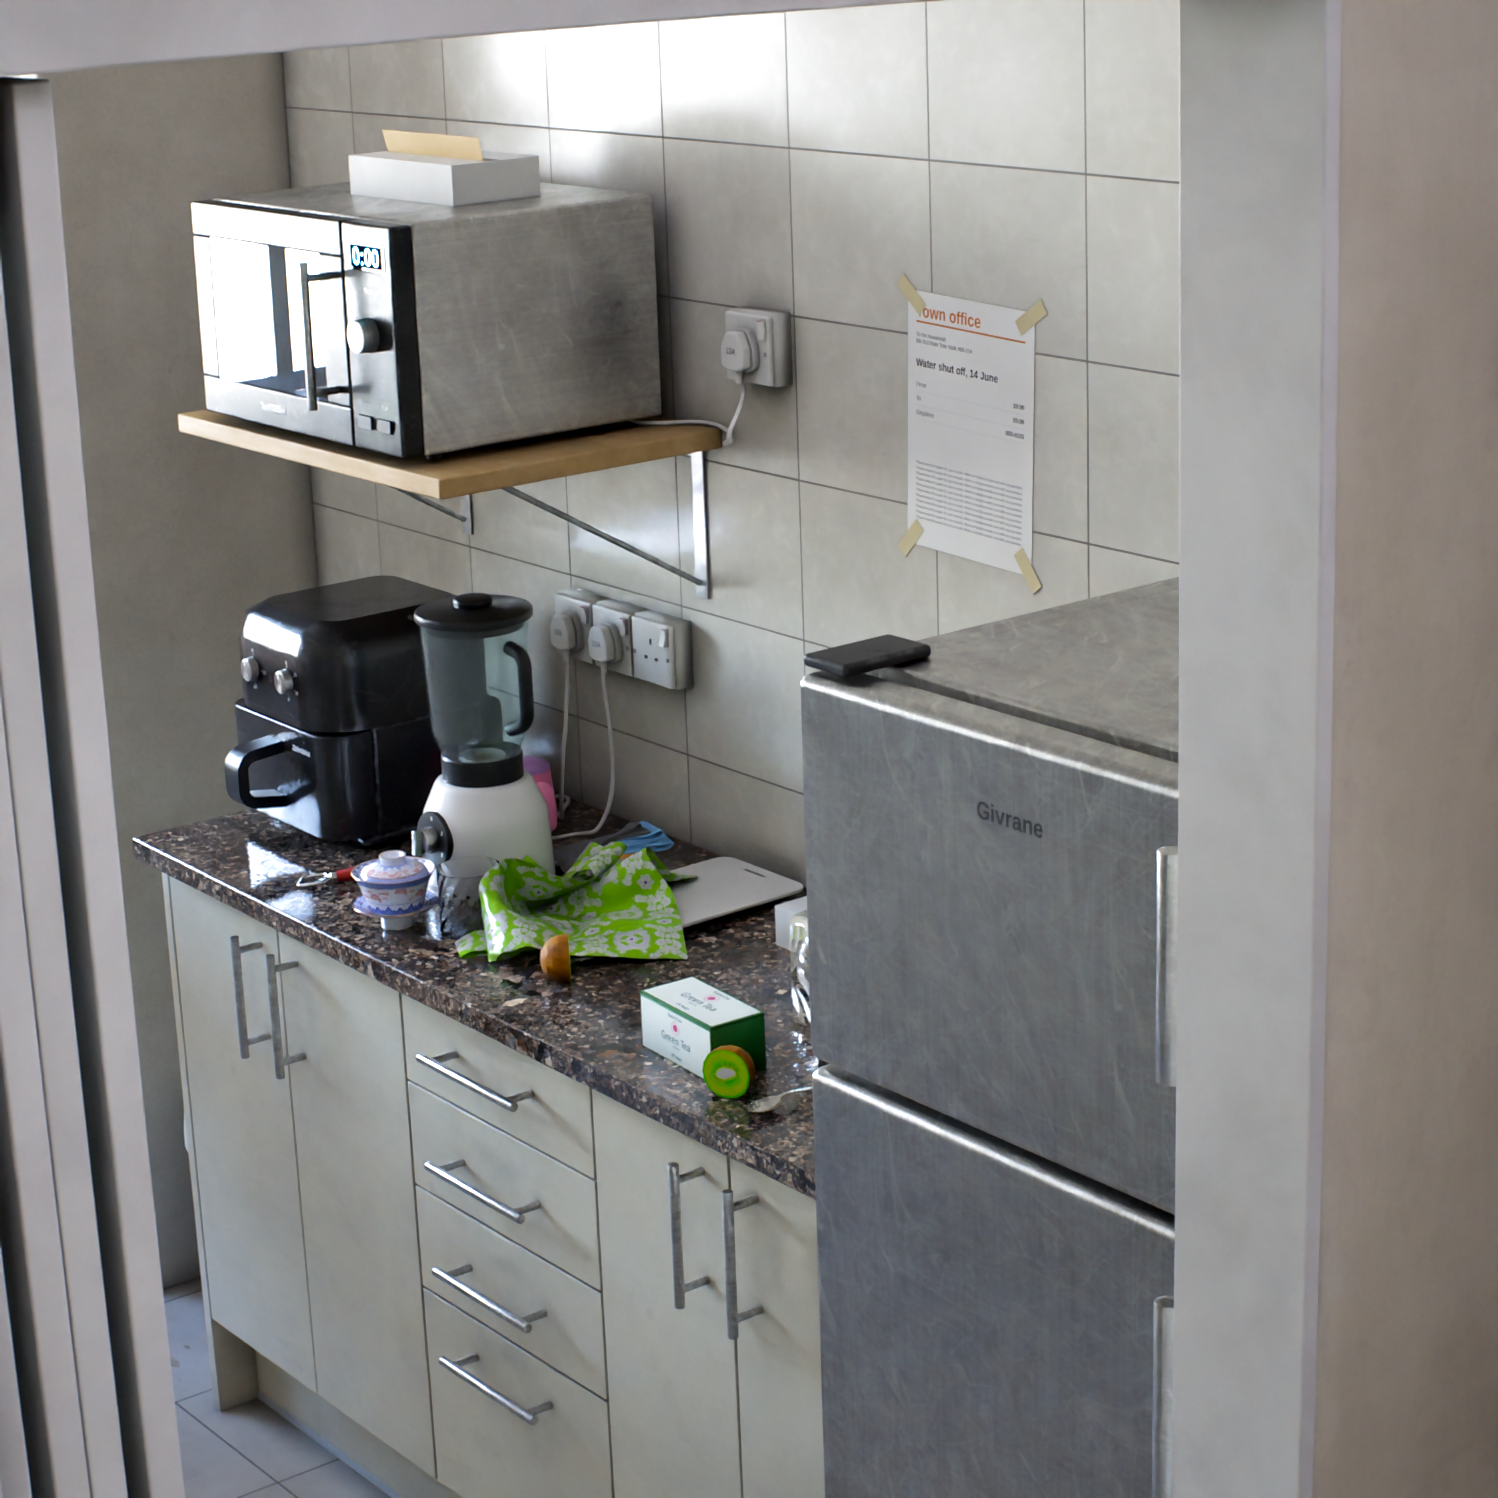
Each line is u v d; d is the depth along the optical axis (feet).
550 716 13.865
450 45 13.459
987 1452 8.709
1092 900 7.900
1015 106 10.706
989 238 10.946
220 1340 14.208
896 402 11.530
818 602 12.145
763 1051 10.675
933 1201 8.682
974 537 11.323
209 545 14.897
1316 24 6.083
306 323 11.898
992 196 10.890
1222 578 6.597
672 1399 11.048
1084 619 9.147
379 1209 12.572
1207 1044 6.916
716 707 12.831
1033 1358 8.458
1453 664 6.734
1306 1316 6.839
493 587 14.037
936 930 8.433
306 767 13.070
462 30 4.804
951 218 11.085
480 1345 12.117
